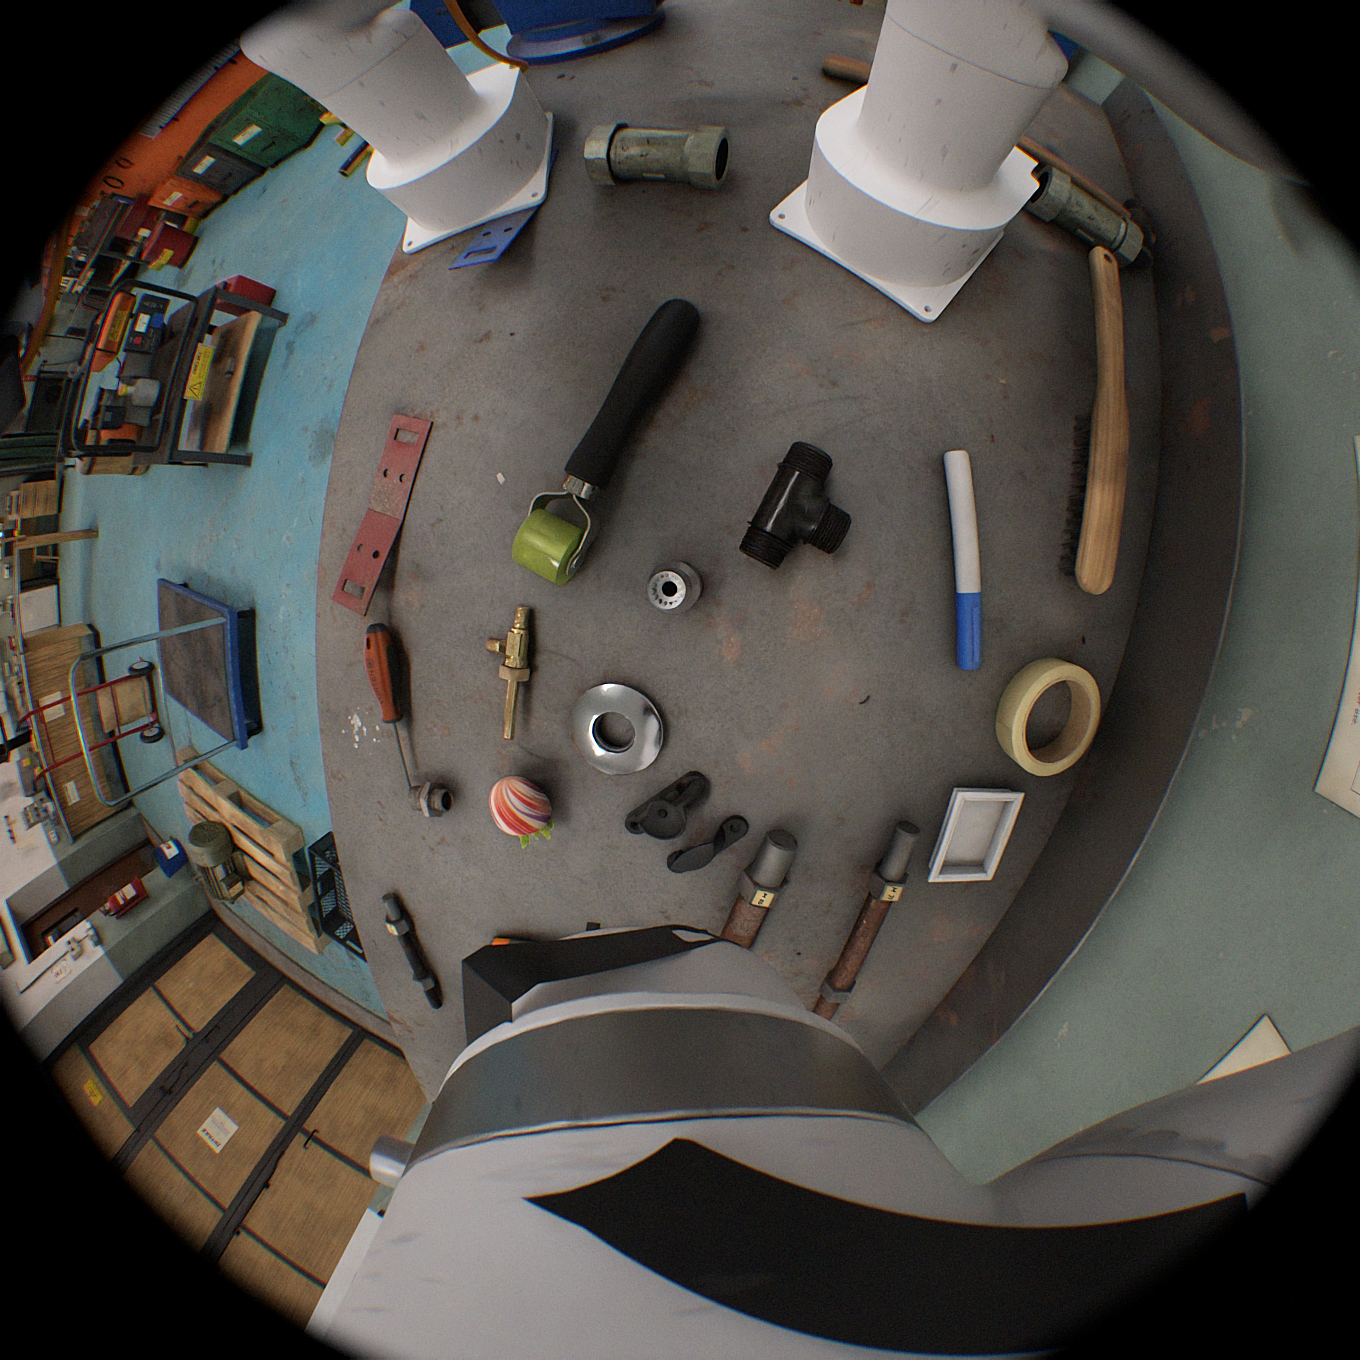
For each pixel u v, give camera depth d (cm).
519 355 25.2
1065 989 23.2
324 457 115.2
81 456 47.9
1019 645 26.6
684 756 30.3
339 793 34.9
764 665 28.5
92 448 43.6
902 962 33.3
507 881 34.6
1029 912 28.3
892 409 24.2
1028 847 29.8
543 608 28.9
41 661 93.1
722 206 21.6
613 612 28.6
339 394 109.8
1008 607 26.1
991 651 26.9
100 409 45.4
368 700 32.1
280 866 144.4
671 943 8.8
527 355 25.2
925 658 27.4
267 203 83.9
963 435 24.0
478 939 37.0
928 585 26.4
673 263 23.0
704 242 22.5
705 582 27.7
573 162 20.9
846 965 31.1
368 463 27.7
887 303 22.4
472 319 24.7
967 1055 26.7
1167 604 21.4
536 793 29.5
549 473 26.9
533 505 24.9
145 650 150.0
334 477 28.1
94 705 156.9
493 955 5.9
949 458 23.4
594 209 22.1
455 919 36.7
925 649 27.3
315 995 200.1
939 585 26.3
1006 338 21.9
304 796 148.5
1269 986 6.6
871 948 33.1
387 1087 165.4
